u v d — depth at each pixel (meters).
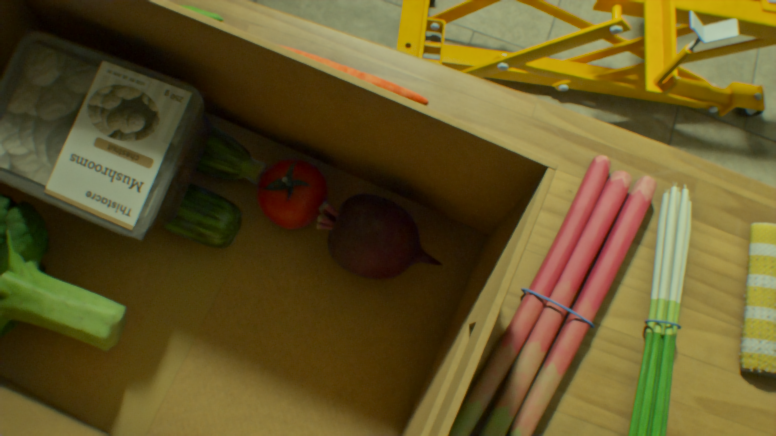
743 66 1.609
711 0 1.101
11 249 0.421
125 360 0.484
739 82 1.596
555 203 0.536
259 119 0.492
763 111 1.518
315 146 0.496
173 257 0.506
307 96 0.399
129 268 0.503
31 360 0.481
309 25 0.572
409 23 1.484
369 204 0.460
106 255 0.505
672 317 0.488
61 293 0.425
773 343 0.489
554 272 0.503
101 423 0.471
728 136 1.553
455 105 0.556
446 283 0.509
